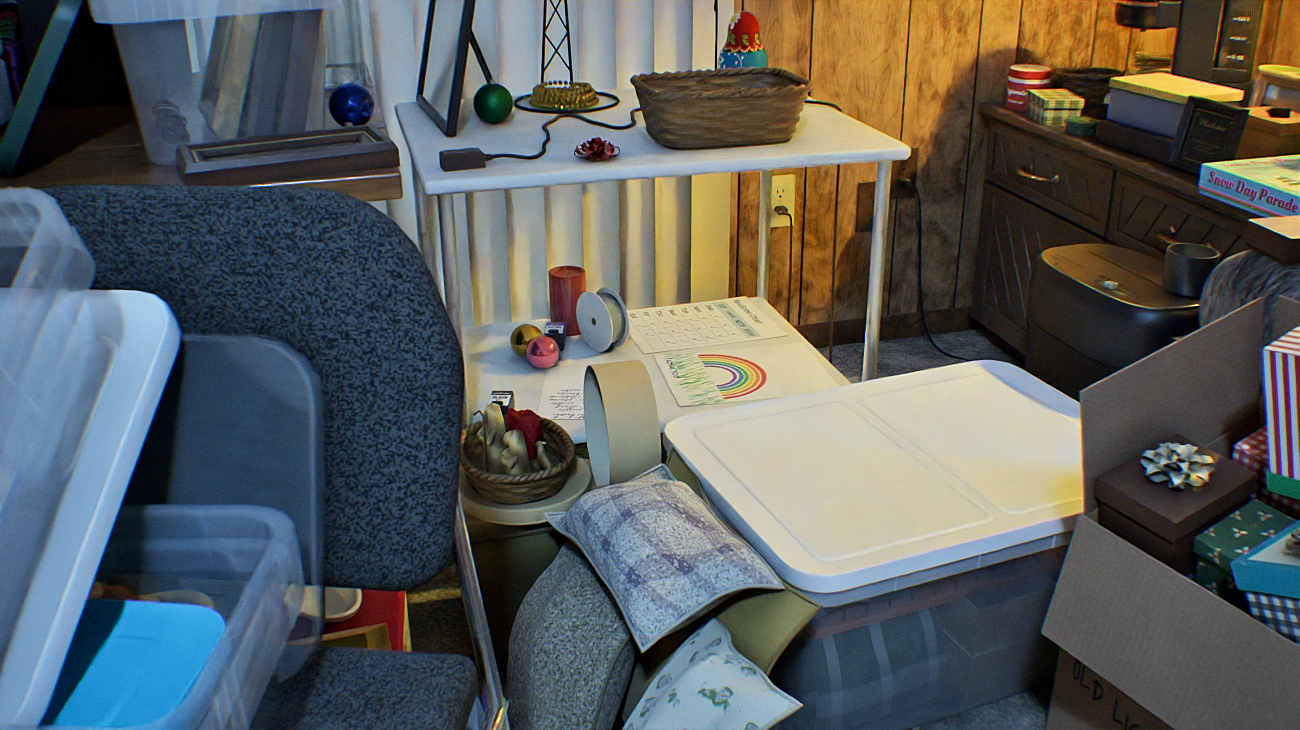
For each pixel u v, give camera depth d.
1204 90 2.082
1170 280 1.761
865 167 2.607
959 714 1.587
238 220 0.911
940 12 2.512
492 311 2.406
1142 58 2.535
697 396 1.962
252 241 0.913
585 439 1.845
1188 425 1.285
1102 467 1.229
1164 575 1.152
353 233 0.905
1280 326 1.290
